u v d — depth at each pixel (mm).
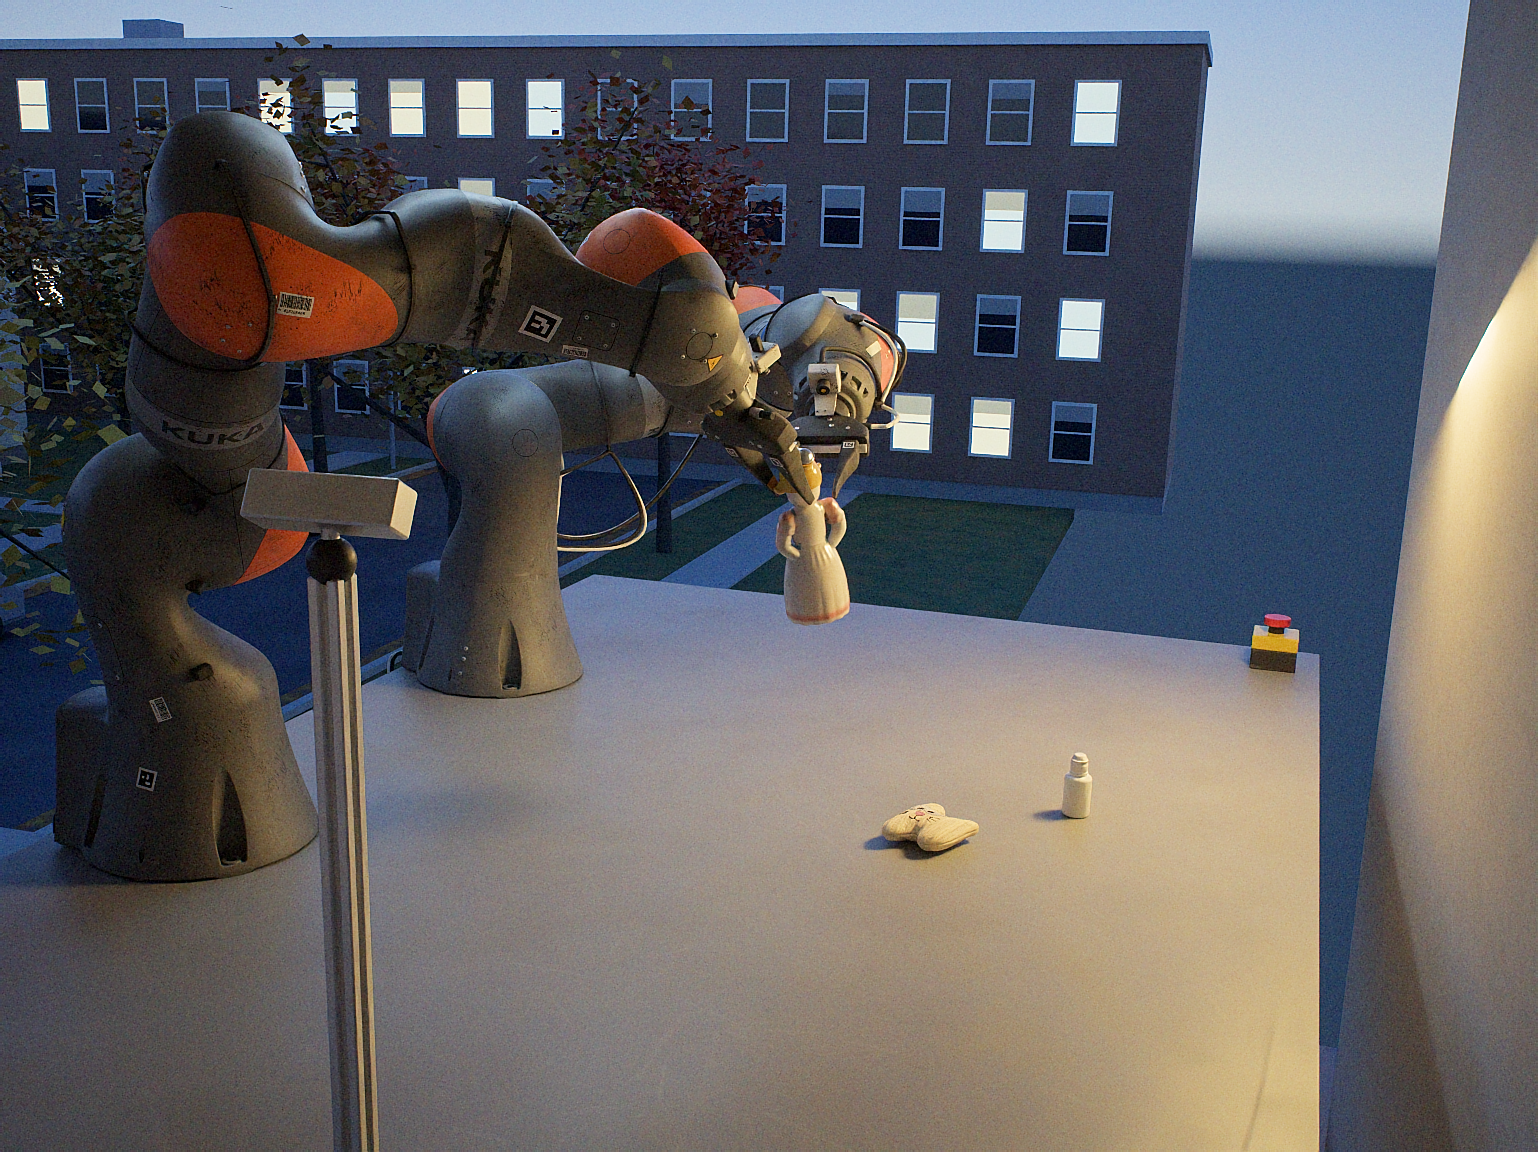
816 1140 1149
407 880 1571
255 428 1404
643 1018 1315
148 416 1371
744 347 1511
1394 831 1991
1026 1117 1185
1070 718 2136
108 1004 1315
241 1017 1300
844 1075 1237
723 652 2410
